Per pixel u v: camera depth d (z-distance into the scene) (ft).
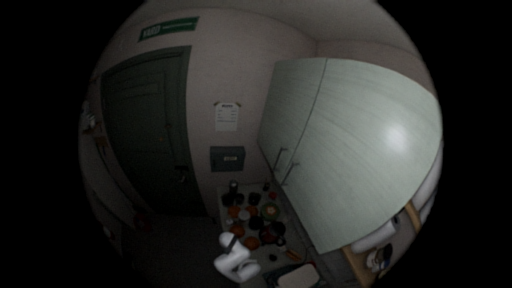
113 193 1.334
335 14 0.585
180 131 2.132
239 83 2.033
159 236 2.505
